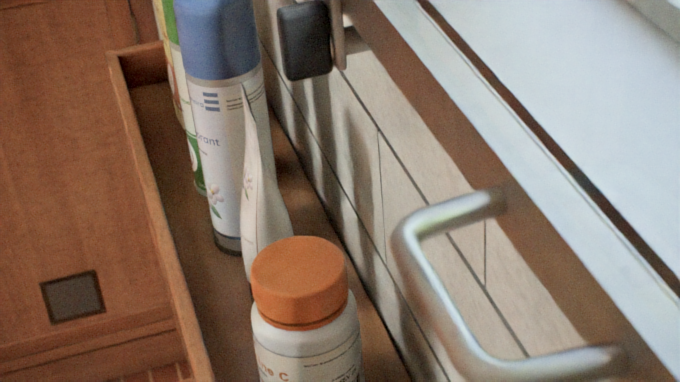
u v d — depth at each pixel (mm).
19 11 1700
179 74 671
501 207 311
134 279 2043
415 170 478
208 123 613
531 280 369
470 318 449
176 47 661
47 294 2003
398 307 571
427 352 533
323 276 504
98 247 1980
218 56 586
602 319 264
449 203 308
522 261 374
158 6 735
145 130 795
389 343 593
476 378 255
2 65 1739
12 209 1885
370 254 607
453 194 432
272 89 802
